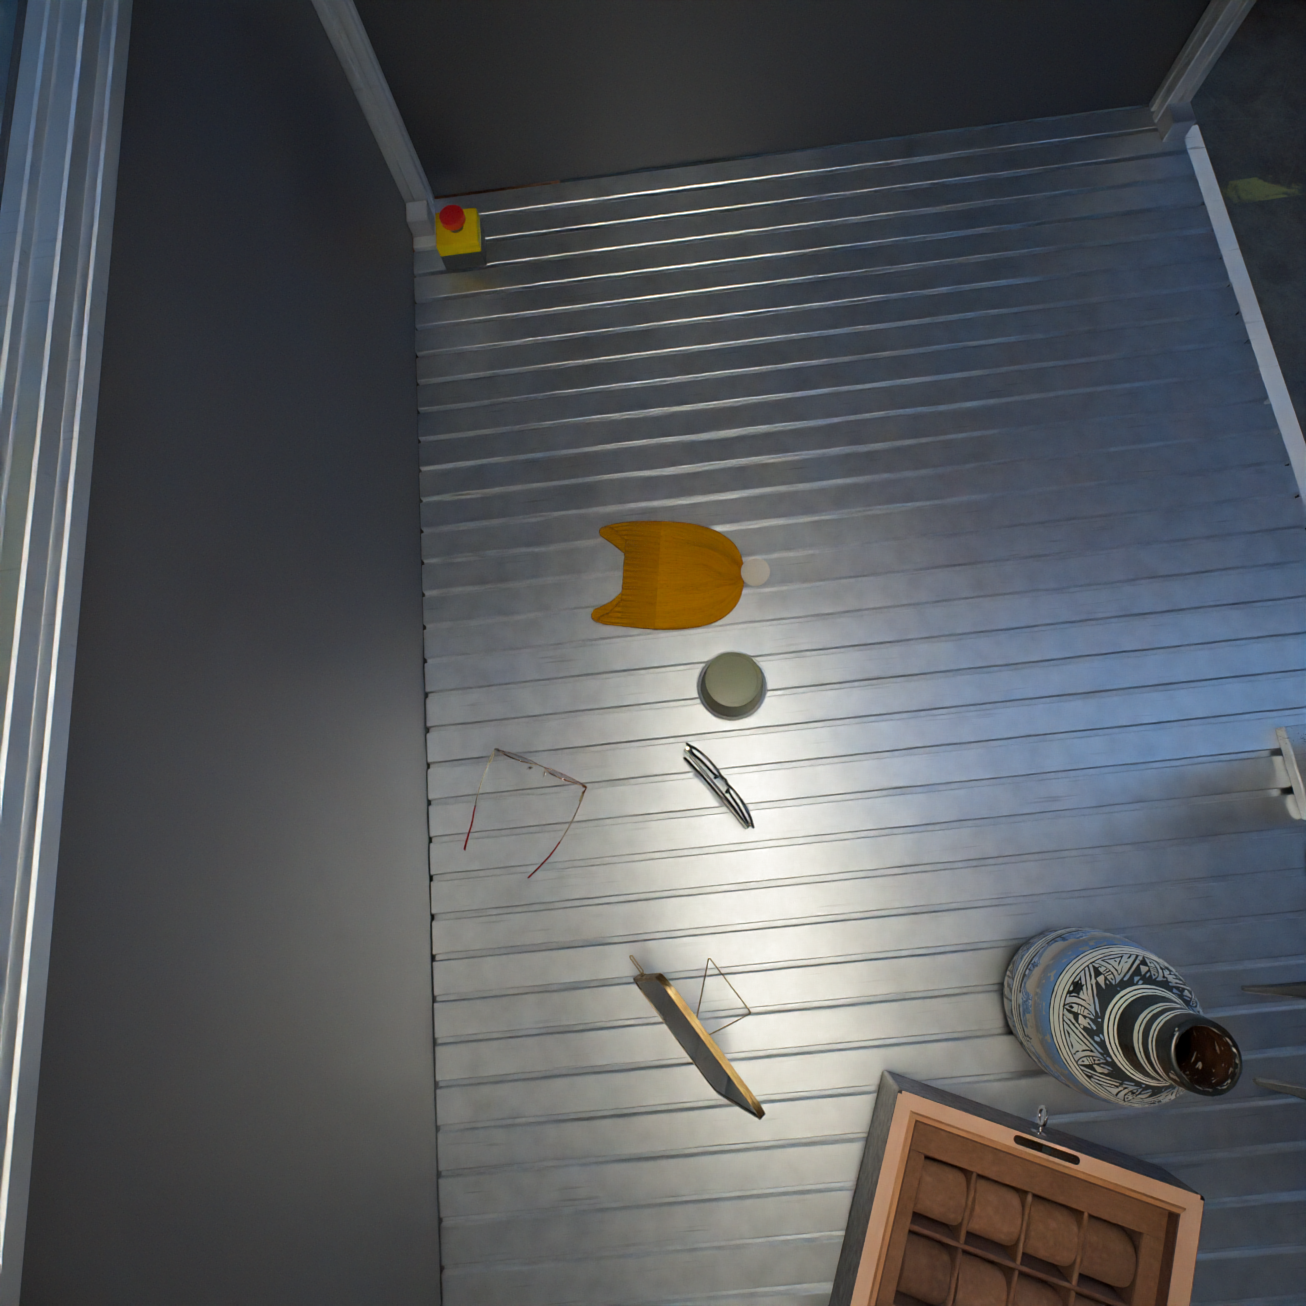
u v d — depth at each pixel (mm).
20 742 391
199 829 586
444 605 1154
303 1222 666
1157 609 1093
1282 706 1052
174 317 625
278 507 759
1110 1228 876
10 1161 361
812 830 1047
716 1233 940
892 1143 881
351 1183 755
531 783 1084
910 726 1073
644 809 1066
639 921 1032
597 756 1087
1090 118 1298
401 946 939
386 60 1104
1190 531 1118
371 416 1034
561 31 1089
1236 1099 954
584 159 1293
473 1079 1008
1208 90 2161
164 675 565
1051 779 1046
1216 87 2162
